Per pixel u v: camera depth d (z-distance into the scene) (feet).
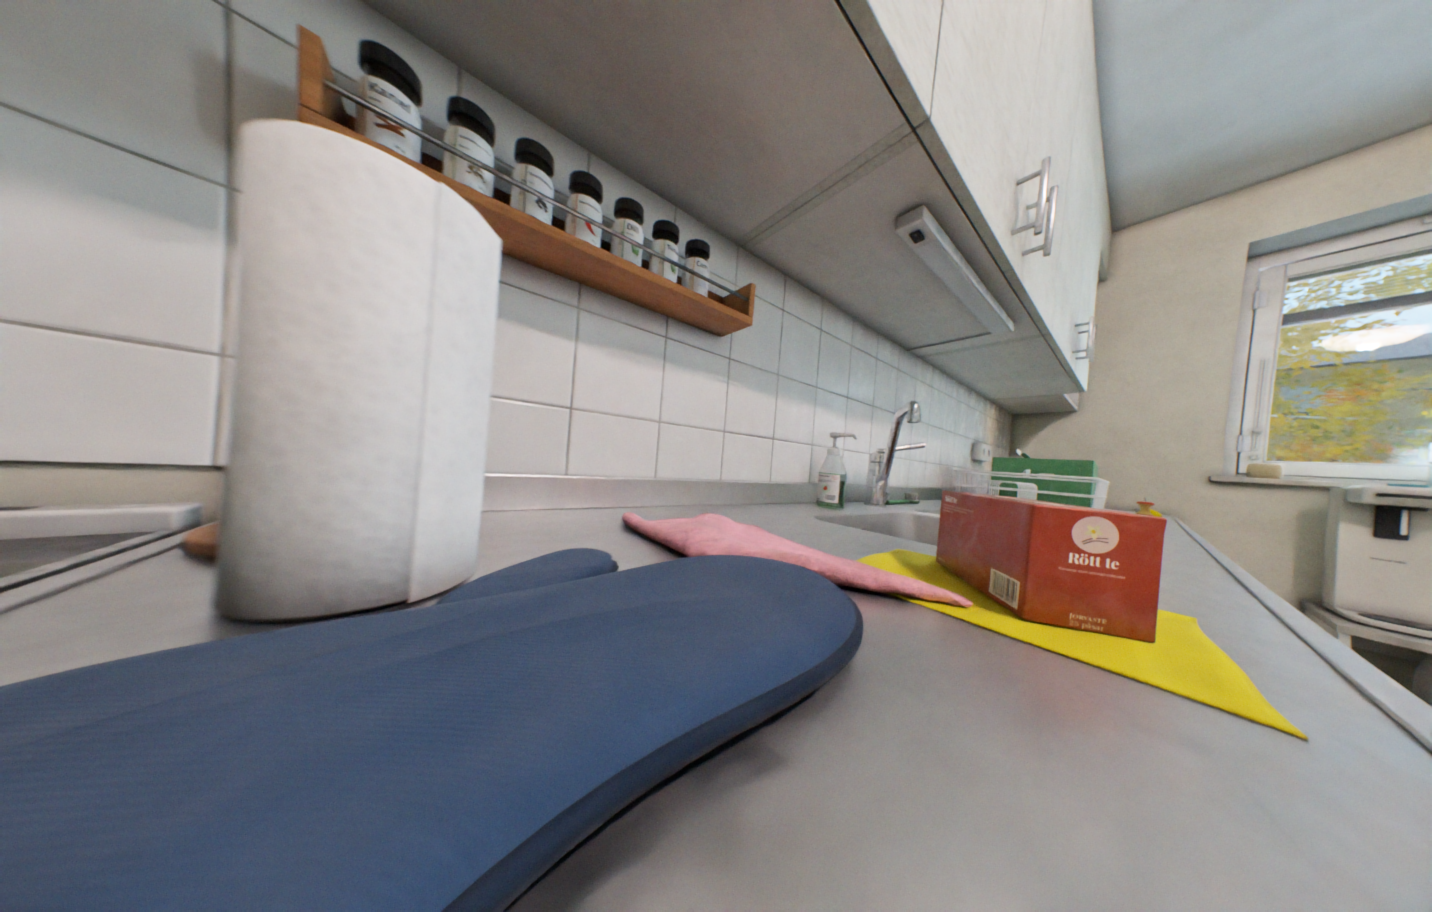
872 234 2.063
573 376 1.656
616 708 0.292
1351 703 0.563
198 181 1.016
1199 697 0.515
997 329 3.026
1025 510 0.743
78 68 0.925
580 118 1.496
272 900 0.166
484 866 0.198
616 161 1.693
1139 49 3.724
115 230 0.949
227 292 1.047
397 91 1.094
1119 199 5.507
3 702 0.273
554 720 0.271
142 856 0.180
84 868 0.176
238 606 0.506
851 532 1.634
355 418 0.533
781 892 0.238
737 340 2.301
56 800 0.205
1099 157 4.581
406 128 1.066
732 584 0.591
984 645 0.614
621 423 1.820
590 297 1.688
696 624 0.439
